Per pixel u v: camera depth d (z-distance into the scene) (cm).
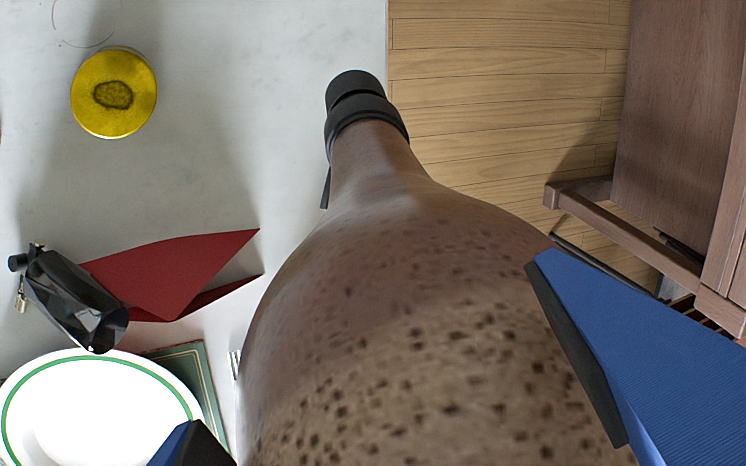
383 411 8.1
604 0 150.2
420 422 7.8
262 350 10.7
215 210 56.6
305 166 58.4
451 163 153.8
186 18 47.7
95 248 53.1
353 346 9.1
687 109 138.9
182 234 56.2
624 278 154.2
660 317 5.4
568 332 6.6
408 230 10.9
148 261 53.6
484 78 146.6
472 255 10.2
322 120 57.0
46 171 48.1
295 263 11.9
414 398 8.1
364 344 9.1
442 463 7.3
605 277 6.9
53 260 48.0
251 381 10.6
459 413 7.8
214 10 48.3
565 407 7.9
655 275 212.0
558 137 164.1
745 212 102.6
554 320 7.0
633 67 154.2
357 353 9.0
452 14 135.6
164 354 60.4
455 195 12.9
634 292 6.2
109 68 42.3
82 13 43.6
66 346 55.9
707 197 138.3
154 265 53.3
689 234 146.6
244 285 61.3
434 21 134.7
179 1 46.7
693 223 144.6
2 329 52.1
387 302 9.5
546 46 149.5
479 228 10.9
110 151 50.0
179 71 49.5
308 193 59.8
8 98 43.8
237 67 51.5
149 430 63.0
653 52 145.5
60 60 44.6
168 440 9.3
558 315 7.0
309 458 8.2
